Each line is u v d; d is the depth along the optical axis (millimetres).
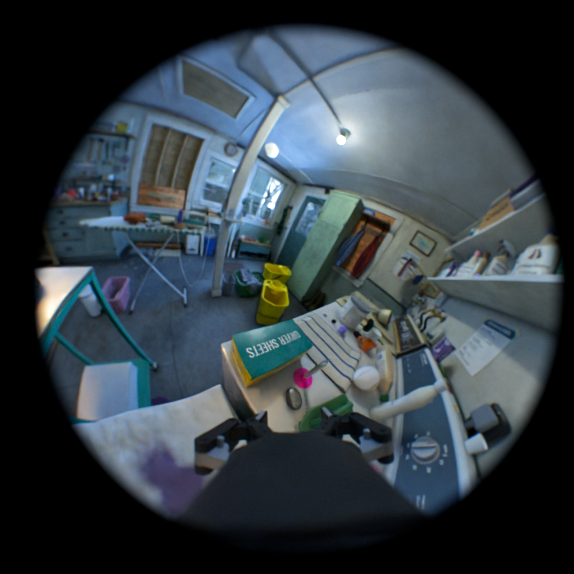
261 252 2902
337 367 323
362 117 353
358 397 255
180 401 107
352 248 1738
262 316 1295
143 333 550
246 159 661
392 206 1286
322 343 388
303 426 141
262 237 2773
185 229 685
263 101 372
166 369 514
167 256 1389
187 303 1070
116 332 359
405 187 841
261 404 171
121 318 451
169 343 667
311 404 207
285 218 2910
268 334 246
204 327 994
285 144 1071
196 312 1063
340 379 284
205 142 856
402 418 185
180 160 844
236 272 1647
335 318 579
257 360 186
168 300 936
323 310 591
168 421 70
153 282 937
